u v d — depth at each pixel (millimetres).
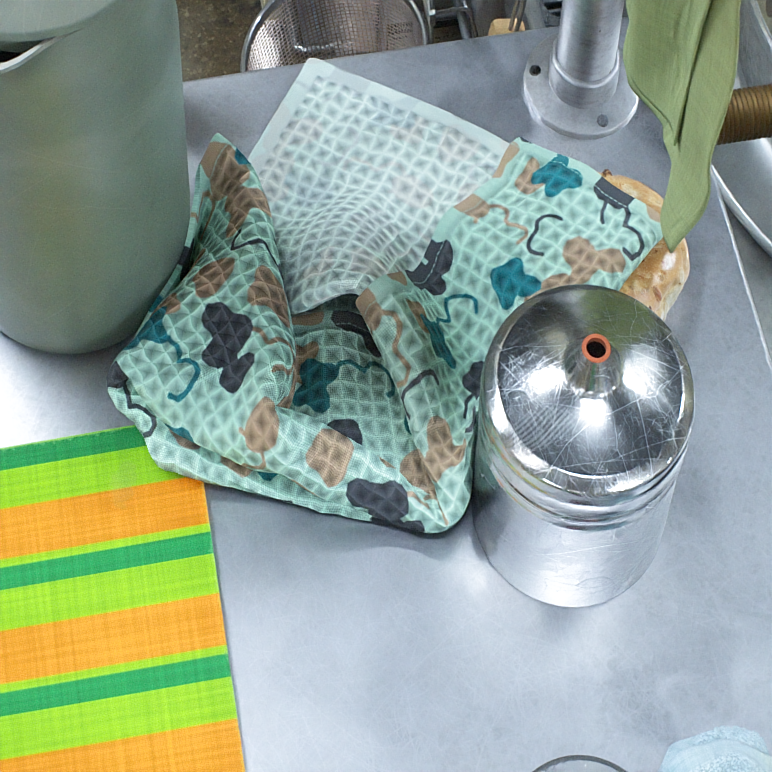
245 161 1006
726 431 978
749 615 930
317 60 1078
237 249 968
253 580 933
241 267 959
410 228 1026
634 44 905
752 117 1158
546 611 929
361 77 1073
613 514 869
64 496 947
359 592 931
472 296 994
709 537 950
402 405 969
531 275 978
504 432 868
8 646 909
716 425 979
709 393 988
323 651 917
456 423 952
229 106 1065
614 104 1066
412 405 941
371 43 1674
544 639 922
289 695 906
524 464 862
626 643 922
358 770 889
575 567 902
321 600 929
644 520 888
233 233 980
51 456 957
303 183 1039
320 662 914
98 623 916
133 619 918
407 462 957
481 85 1077
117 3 829
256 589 931
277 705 903
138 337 958
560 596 923
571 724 902
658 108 920
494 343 890
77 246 922
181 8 2376
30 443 960
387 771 890
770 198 1388
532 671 914
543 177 1013
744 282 1020
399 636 921
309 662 914
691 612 930
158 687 902
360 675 912
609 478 856
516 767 892
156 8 864
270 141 1051
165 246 966
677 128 901
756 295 1362
